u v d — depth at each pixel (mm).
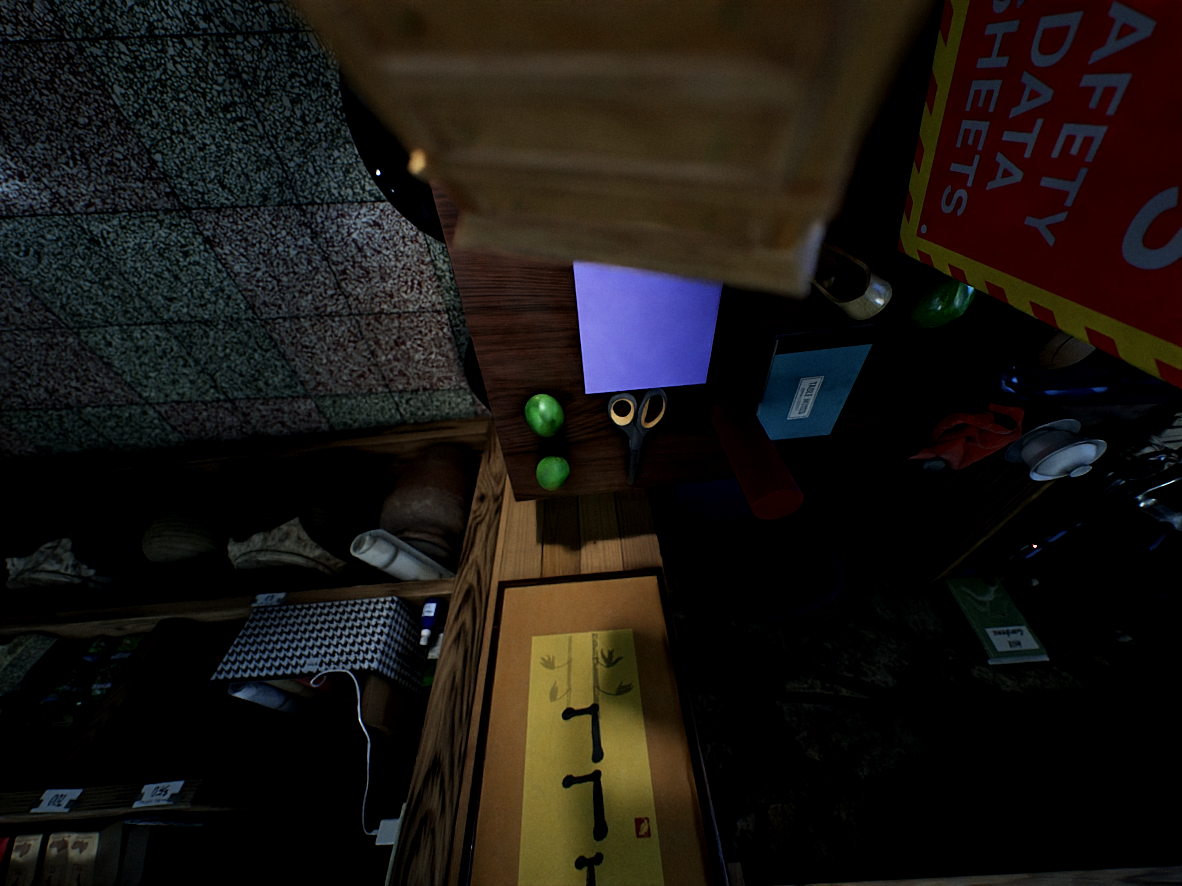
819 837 829
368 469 1481
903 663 1032
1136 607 802
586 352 488
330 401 1437
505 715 778
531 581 971
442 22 54
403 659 979
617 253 95
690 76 51
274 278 1121
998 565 972
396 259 1098
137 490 1365
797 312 473
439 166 84
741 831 847
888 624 1121
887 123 347
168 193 967
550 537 1089
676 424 595
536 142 71
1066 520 825
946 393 574
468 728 776
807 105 50
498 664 849
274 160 930
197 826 833
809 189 65
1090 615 958
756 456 430
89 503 1284
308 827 916
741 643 1122
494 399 547
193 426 1494
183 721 1113
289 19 773
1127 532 880
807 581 1053
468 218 103
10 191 951
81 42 783
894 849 806
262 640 942
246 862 877
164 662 986
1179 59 192
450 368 1358
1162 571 944
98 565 1216
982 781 856
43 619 1056
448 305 1198
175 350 1267
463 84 61
